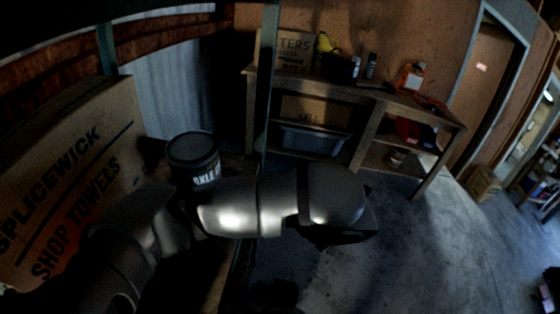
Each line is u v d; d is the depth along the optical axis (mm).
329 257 1189
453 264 1061
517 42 741
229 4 1369
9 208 78
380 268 1116
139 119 363
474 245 1172
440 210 1548
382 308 882
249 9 1260
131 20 574
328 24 1260
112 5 106
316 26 1287
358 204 163
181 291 255
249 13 1282
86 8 76
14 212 85
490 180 1459
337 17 1210
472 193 1750
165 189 174
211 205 171
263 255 1168
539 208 1450
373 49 1311
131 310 77
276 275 1069
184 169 327
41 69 262
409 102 1120
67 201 182
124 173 333
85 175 223
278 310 351
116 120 288
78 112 195
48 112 181
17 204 91
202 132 402
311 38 1022
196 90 1463
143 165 404
